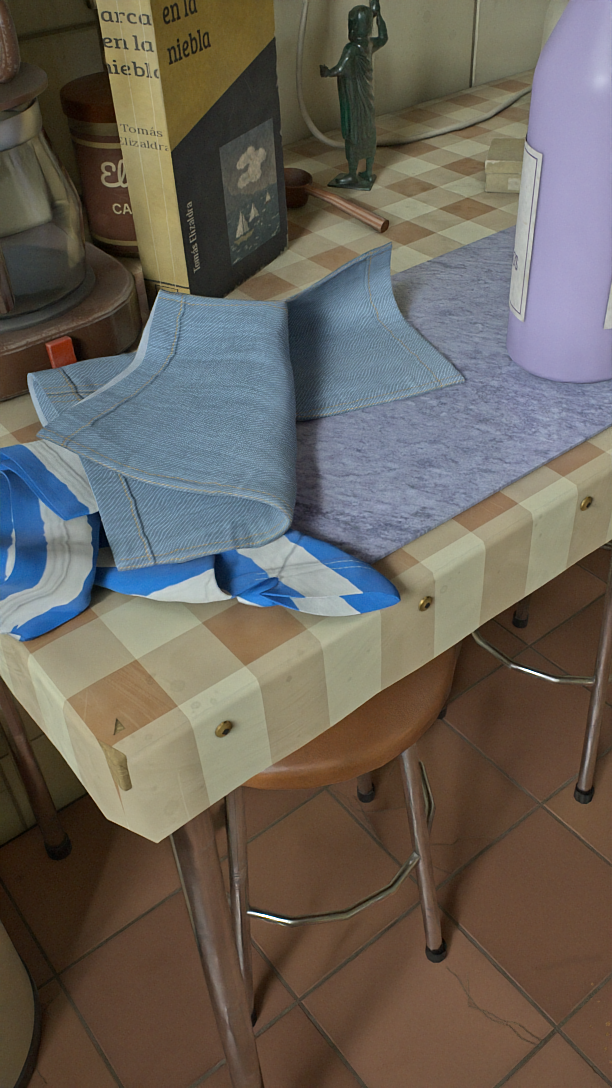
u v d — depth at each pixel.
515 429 0.559
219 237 0.684
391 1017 1.049
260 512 0.493
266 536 0.475
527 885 1.159
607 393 0.583
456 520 0.503
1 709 1.025
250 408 0.529
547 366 0.587
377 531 0.495
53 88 0.799
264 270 0.745
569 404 0.576
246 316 0.584
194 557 0.466
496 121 0.988
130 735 0.405
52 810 1.161
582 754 1.204
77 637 0.451
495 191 0.841
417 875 0.999
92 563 0.454
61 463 0.518
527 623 1.489
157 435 0.527
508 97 1.046
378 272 0.643
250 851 1.212
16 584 0.430
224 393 0.544
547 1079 0.995
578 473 0.529
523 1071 1.001
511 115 1.000
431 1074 1.003
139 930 1.139
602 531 0.565
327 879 1.177
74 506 0.491
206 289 0.689
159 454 0.514
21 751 1.075
